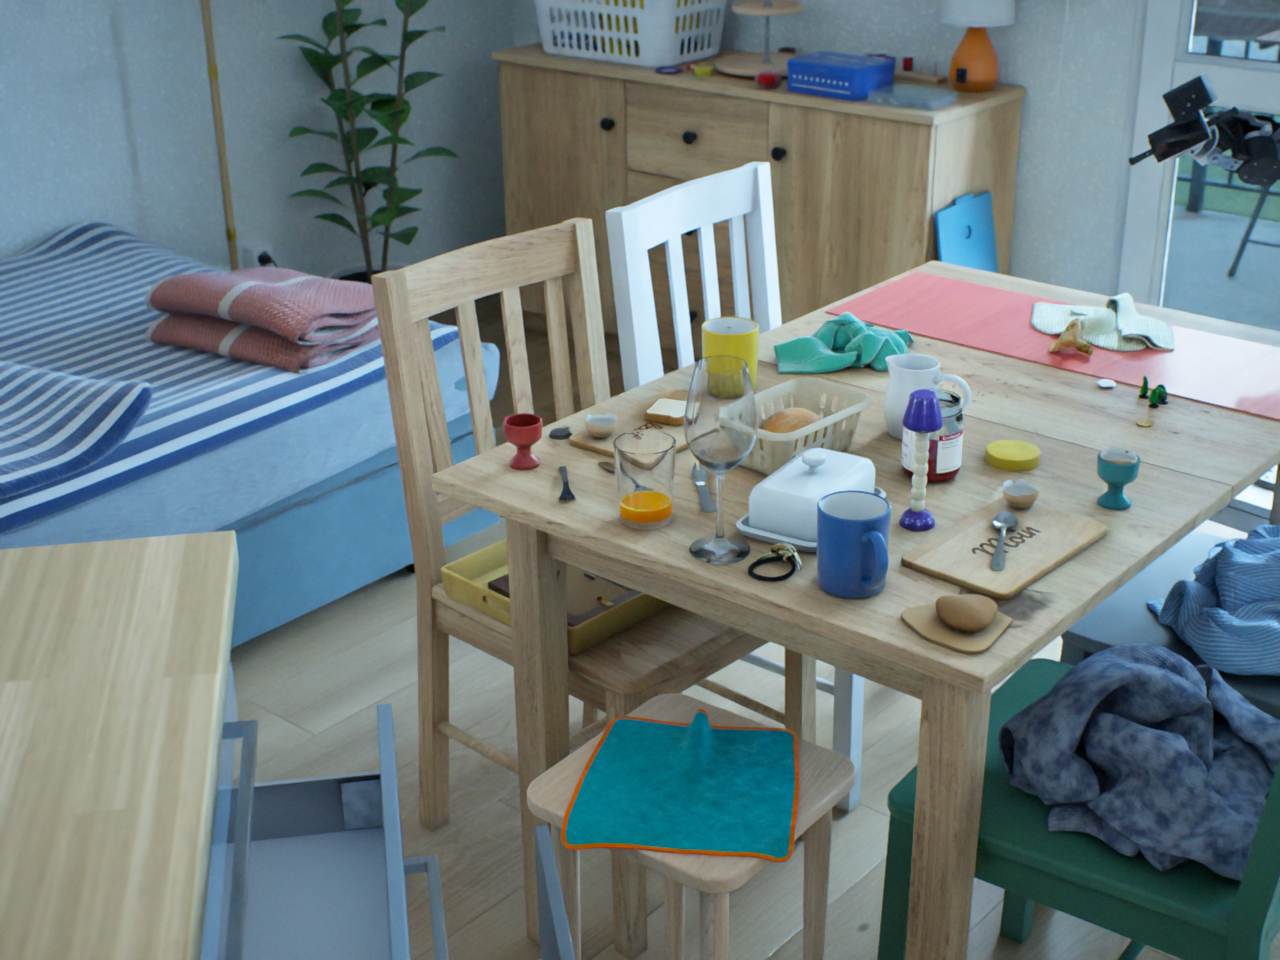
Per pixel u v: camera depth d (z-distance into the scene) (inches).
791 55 175.13
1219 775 78.03
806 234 165.15
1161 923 73.54
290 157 184.78
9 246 162.31
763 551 77.39
